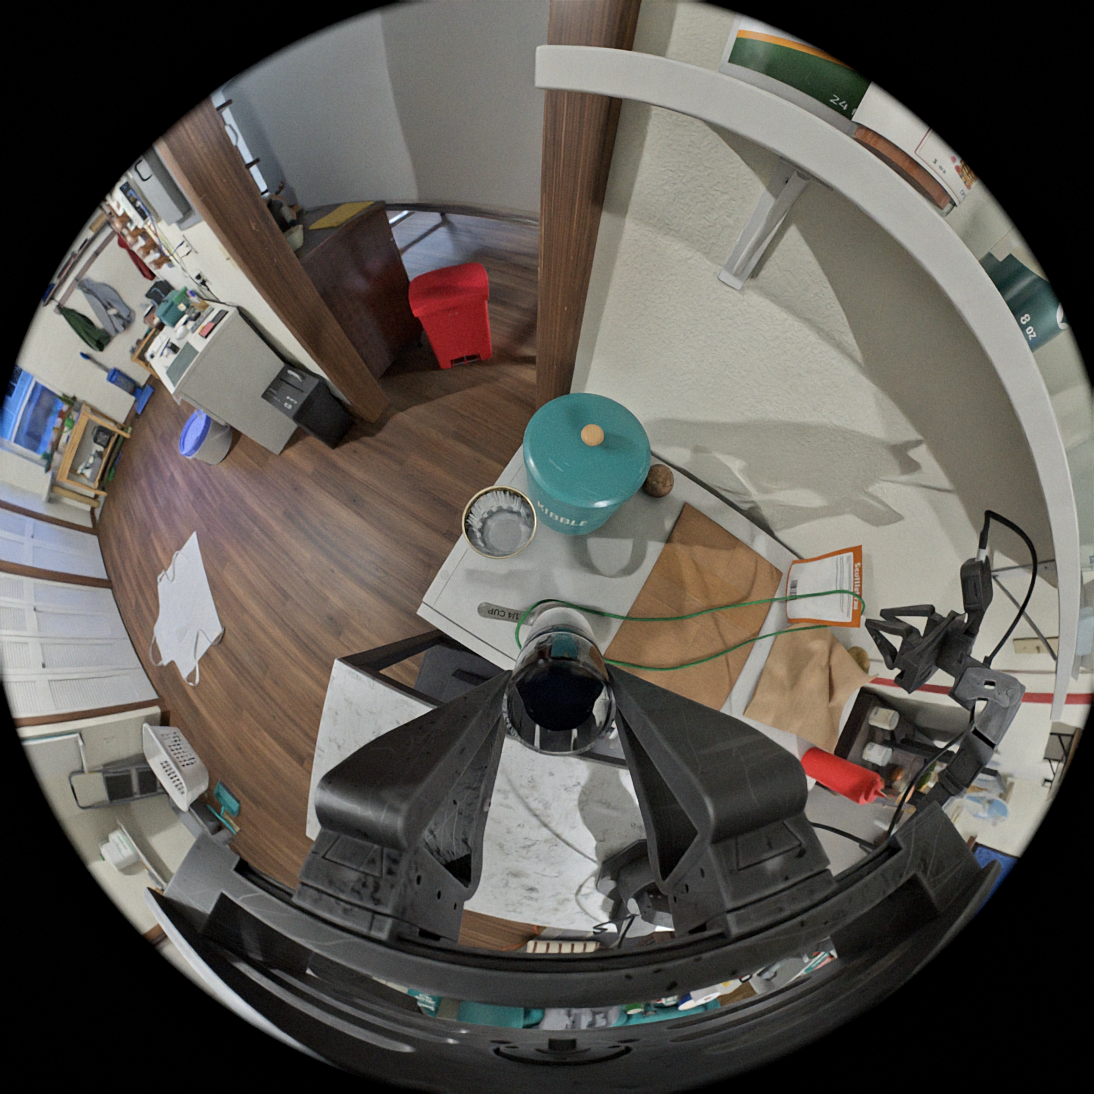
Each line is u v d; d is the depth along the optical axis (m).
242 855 0.847
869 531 0.311
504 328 1.488
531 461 0.298
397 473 1.329
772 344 0.216
